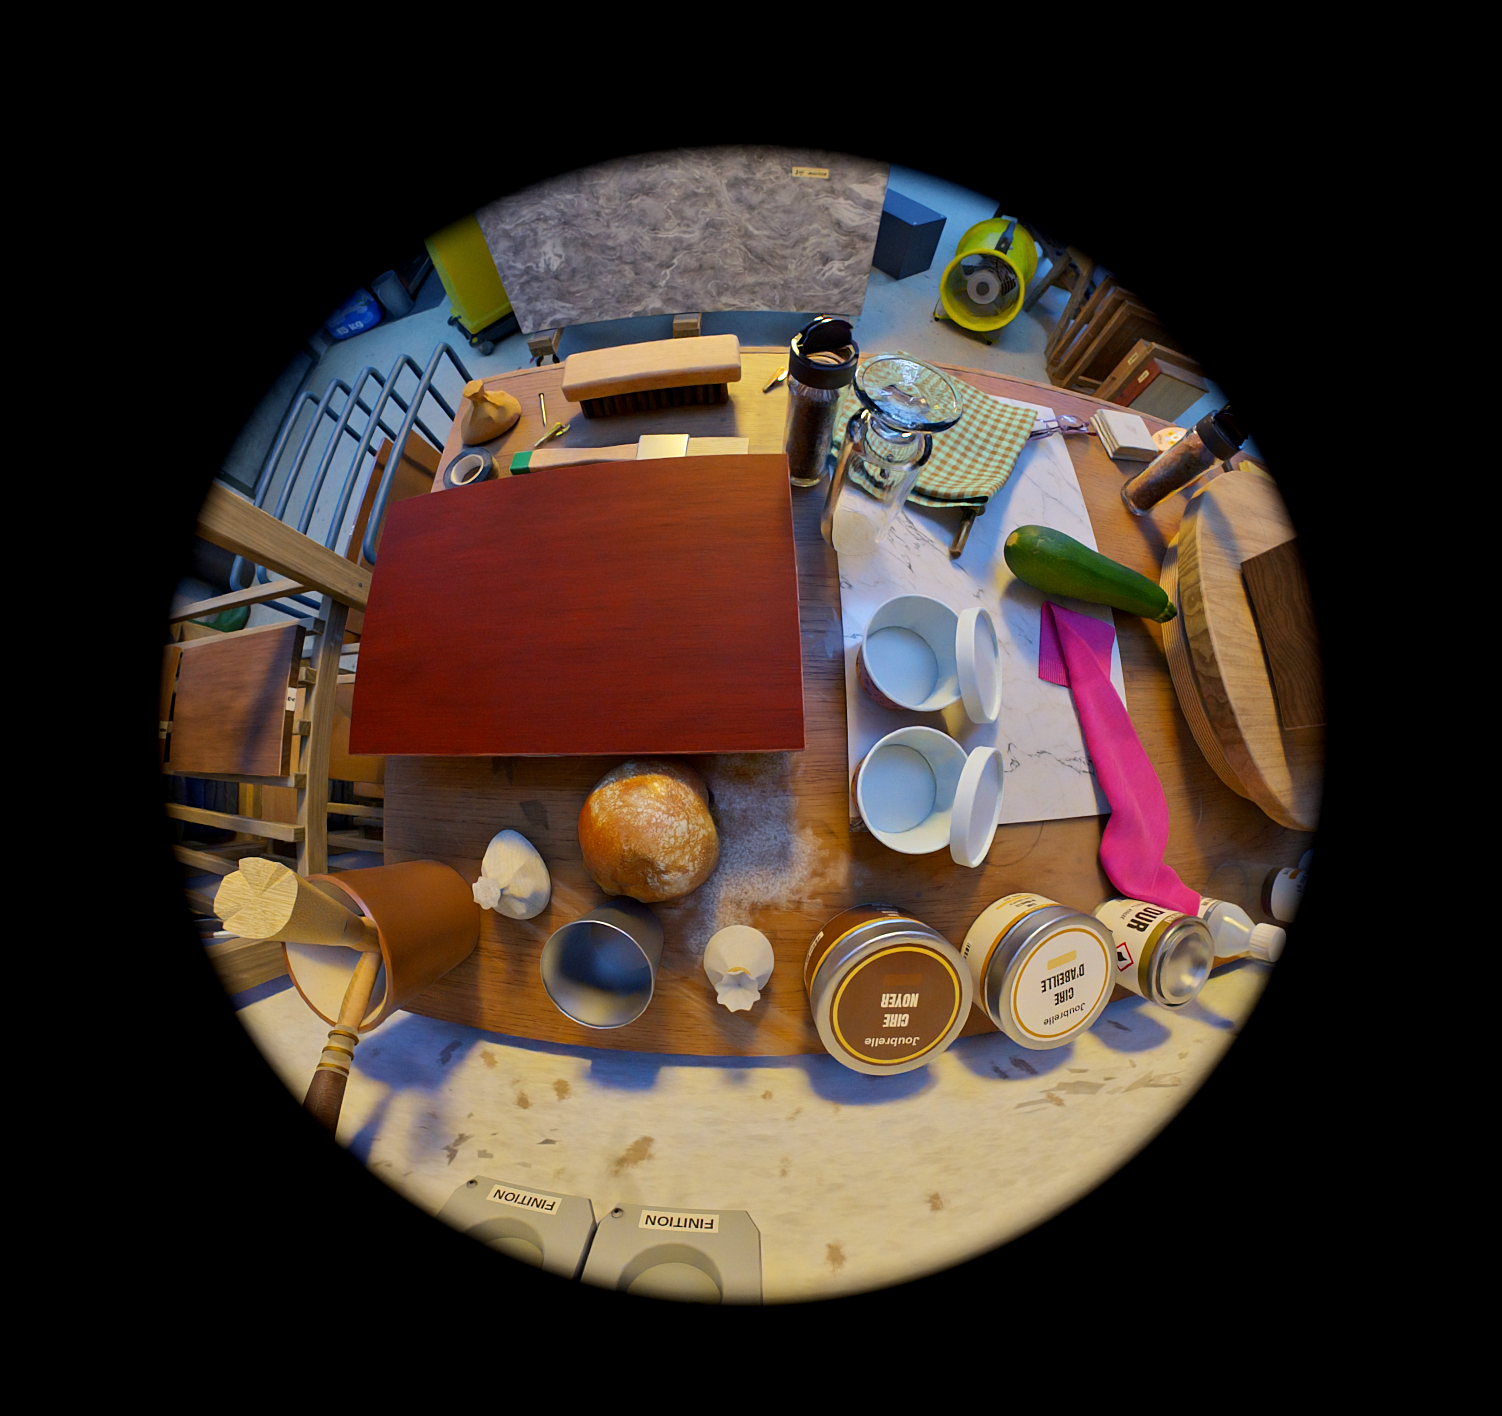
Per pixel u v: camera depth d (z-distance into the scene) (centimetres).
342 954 21.9
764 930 28.5
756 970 24.5
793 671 25.0
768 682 24.9
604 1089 24.7
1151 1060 20.7
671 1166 18.2
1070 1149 15.7
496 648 25.3
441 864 28.4
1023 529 27.1
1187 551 26.2
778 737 24.5
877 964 22.3
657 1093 24.8
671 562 25.9
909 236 121.1
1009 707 30.0
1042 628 30.6
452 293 113.2
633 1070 27.3
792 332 136.8
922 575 31.3
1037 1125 18.3
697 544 26.1
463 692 25.0
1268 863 28.1
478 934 28.1
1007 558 28.8
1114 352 112.8
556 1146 18.7
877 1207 14.8
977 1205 13.8
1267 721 23.0
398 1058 23.5
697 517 26.4
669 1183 16.9
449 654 25.3
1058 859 28.8
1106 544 32.3
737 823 29.5
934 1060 27.2
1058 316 142.5
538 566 26.0
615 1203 15.2
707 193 78.9
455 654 25.3
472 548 26.3
